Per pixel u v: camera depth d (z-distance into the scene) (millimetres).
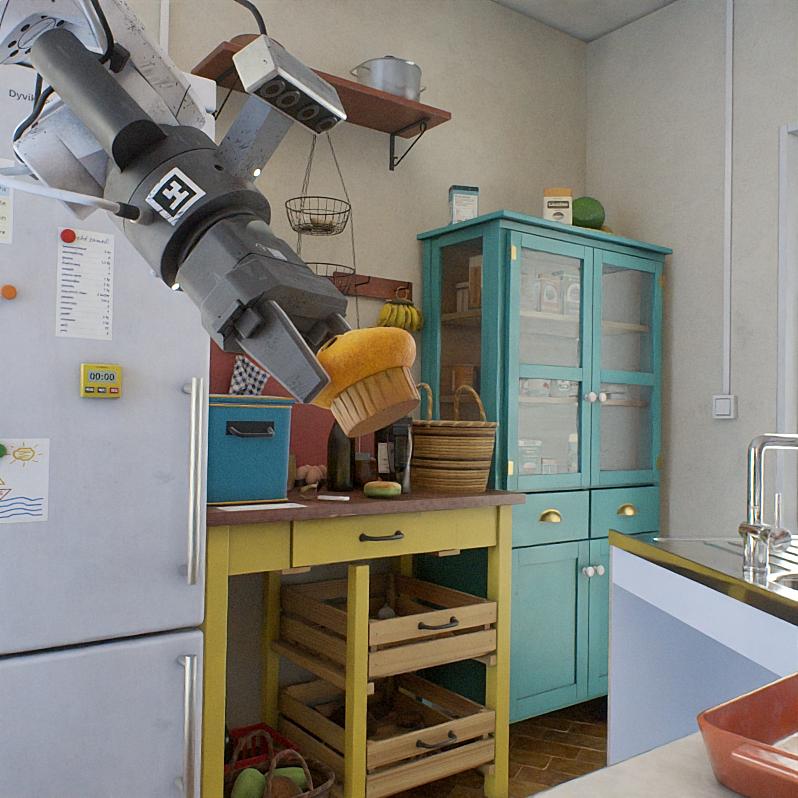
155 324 1532
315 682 2462
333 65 2595
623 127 3182
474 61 2964
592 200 2890
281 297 468
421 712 2493
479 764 2224
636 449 3091
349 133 2630
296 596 2297
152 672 1525
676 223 2971
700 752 748
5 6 499
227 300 450
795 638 1087
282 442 1920
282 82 462
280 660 2468
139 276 1514
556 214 2725
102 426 1472
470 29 2953
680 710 1765
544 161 3186
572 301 2894
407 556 2647
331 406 470
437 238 2706
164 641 1540
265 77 454
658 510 2887
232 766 1977
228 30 2375
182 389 1563
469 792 2295
